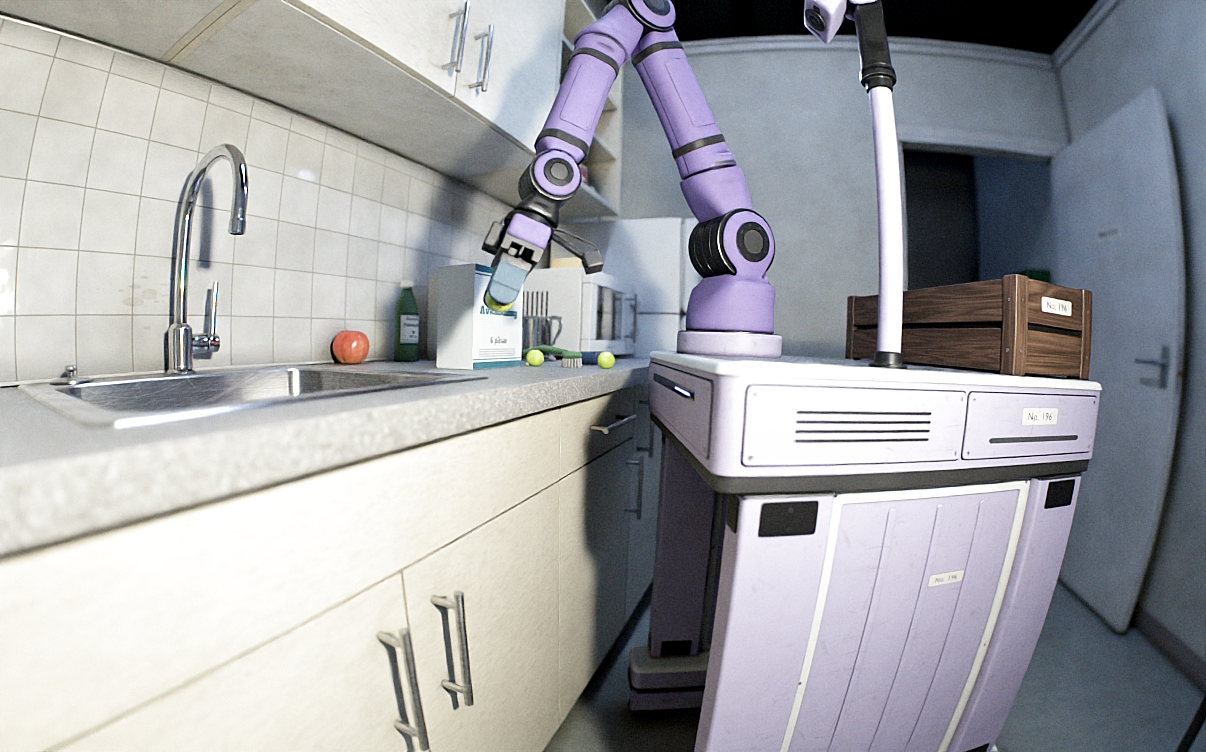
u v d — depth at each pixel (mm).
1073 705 857
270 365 862
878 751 623
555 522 847
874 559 579
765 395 521
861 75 542
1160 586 1009
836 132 2096
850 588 582
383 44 652
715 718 570
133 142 525
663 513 1064
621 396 1160
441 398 474
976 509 581
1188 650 783
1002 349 587
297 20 528
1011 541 589
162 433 239
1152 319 1106
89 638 180
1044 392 544
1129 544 1143
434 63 778
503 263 603
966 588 595
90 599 186
